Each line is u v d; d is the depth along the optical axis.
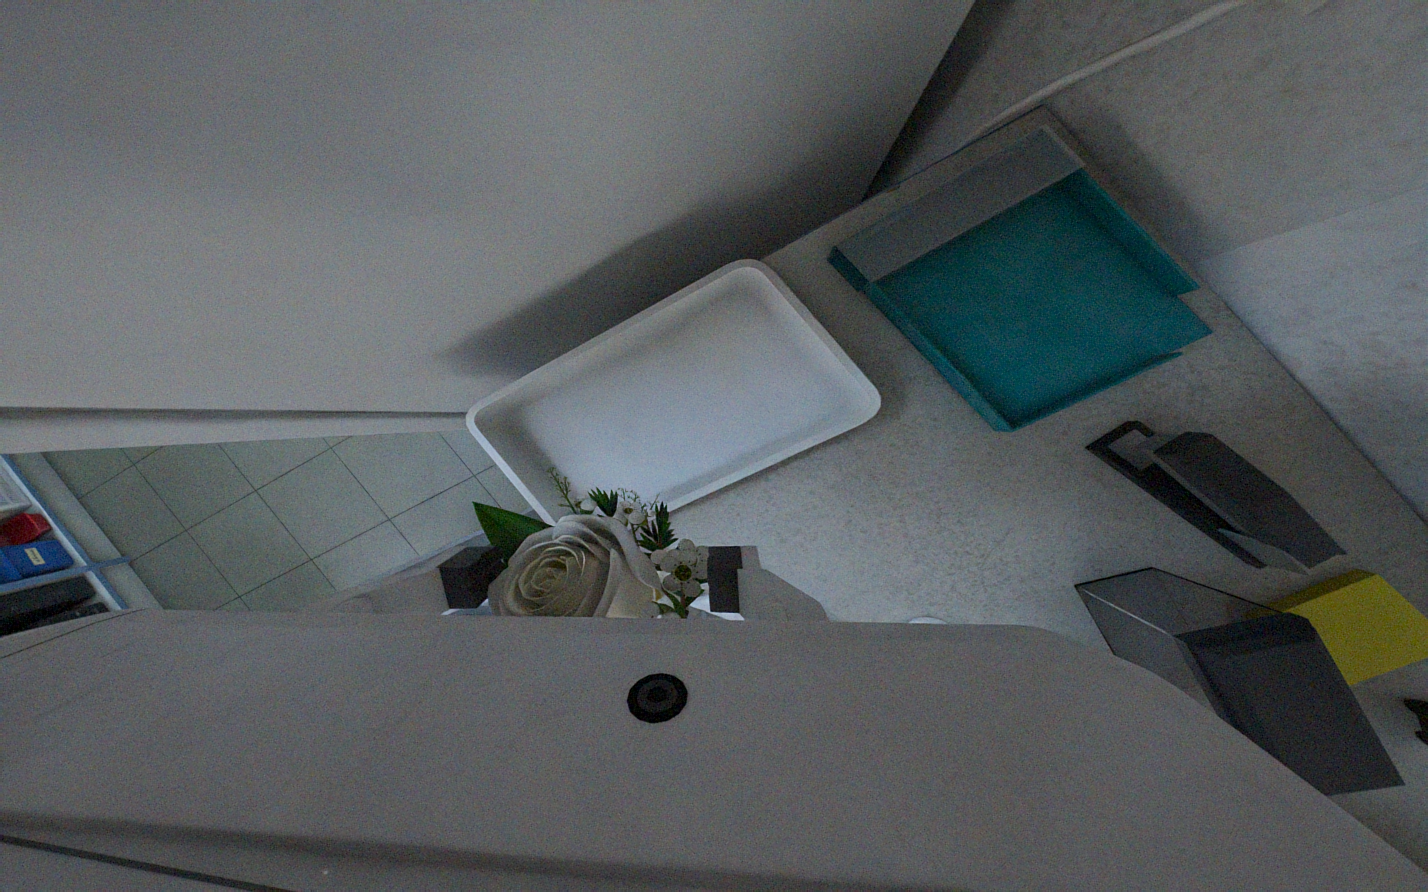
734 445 0.305
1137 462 0.265
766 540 0.312
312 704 0.055
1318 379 0.250
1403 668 0.261
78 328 0.159
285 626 0.074
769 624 0.069
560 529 0.126
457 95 0.142
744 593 0.100
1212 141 0.216
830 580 0.307
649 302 0.414
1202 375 0.263
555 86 0.155
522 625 0.071
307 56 0.114
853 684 0.054
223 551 1.500
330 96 0.125
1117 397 0.271
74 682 0.062
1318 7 0.159
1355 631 0.255
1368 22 0.158
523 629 0.070
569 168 0.196
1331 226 0.201
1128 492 0.275
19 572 1.355
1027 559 0.287
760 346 0.297
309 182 0.146
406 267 0.209
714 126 0.215
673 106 0.190
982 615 0.294
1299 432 0.258
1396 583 0.258
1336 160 0.187
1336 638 0.257
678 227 0.297
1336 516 0.259
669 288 0.403
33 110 0.100
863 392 0.263
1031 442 0.280
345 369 0.274
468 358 0.344
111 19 0.092
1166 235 0.262
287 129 0.128
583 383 0.318
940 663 0.057
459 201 0.185
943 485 0.291
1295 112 0.187
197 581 1.529
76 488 1.574
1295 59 0.177
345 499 1.409
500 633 0.069
